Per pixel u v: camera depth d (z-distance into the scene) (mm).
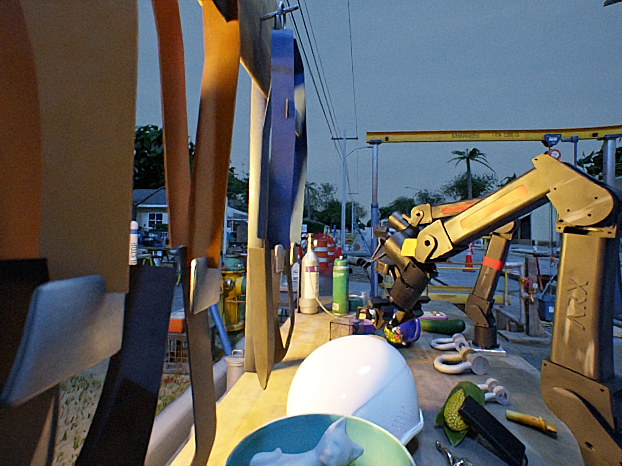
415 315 751
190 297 314
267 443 385
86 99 191
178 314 2684
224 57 356
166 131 328
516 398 715
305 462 325
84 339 184
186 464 504
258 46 737
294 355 936
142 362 306
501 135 5024
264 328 687
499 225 582
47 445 213
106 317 198
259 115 847
